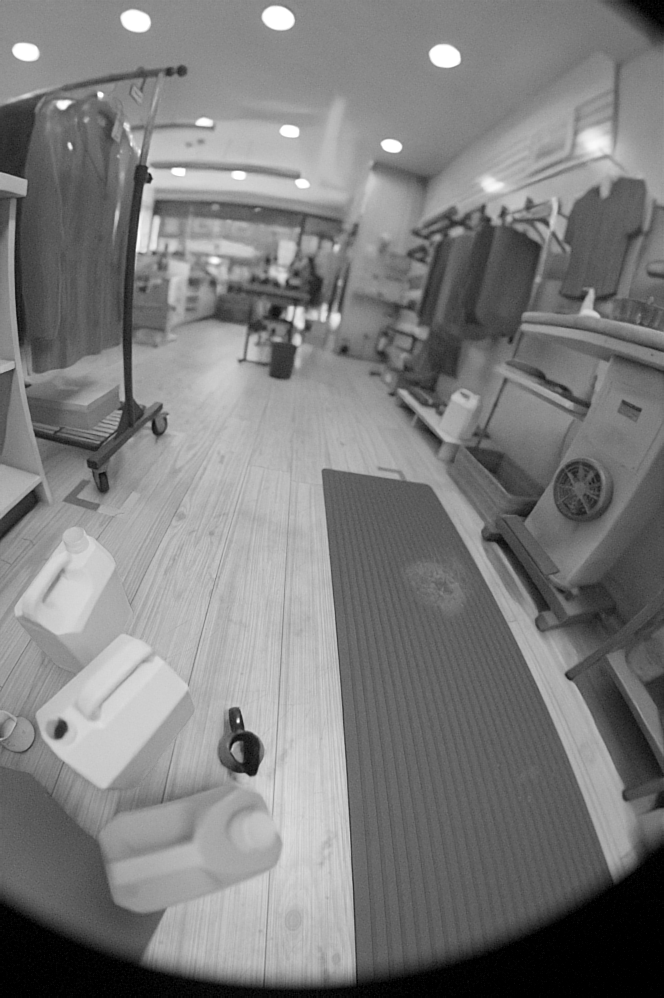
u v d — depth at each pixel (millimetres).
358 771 342
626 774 211
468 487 1254
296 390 2225
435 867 175
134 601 582
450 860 181
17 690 316
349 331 4082
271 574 748
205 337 3596
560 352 1210
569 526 694
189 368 2262
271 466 1227
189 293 4140
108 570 440
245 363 2696
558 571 631
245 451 1295
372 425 1873
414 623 656
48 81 1225
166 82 1634
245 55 1331
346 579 767
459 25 713
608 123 601
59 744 177
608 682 441
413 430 1946
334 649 579
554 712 407
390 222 3354
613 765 244
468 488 1252
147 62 1315
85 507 791
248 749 361
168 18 872
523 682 490
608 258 720
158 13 810
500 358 1730
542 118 1020
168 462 1105
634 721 316
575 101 729
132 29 911
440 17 701
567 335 734
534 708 424
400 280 3706
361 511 1056
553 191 1124
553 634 617
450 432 1615
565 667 513
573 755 301
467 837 211
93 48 1004
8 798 119
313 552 846
